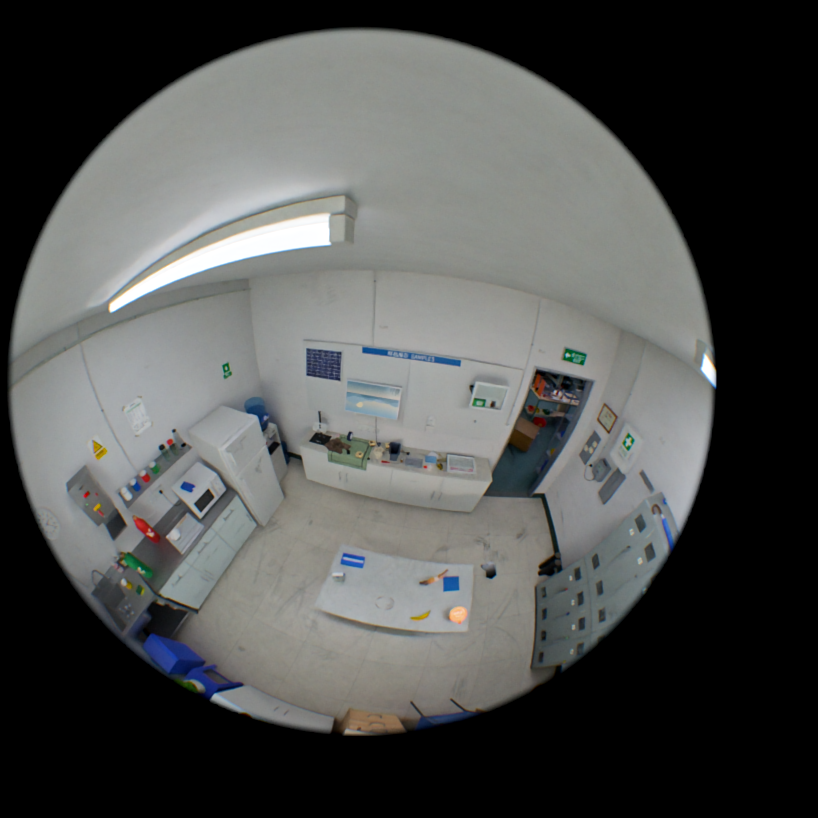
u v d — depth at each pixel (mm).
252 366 2720
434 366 2097
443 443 2493
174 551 1032
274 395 2961
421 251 548
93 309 455
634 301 185
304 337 2432
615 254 95
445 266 887
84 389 650
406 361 2163
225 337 2169
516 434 3492
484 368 1944
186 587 914
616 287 191
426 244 432
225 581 1407
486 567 1652
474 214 184
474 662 561
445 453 2533
